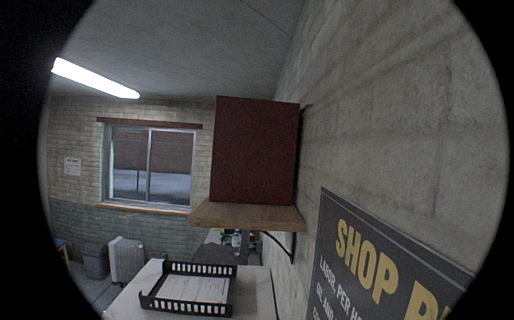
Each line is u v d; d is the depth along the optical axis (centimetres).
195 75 155.0
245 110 55.2
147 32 90.5
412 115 16.6
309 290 39.5
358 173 25.2
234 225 43.9
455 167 12.2
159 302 65.1
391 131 19.6
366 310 19.0
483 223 9.6
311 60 53.5
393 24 19.3
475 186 10.6
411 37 17.1
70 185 247.3
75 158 246.0
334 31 37.2
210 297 76.8
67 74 129.5
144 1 66.9
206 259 136.0
